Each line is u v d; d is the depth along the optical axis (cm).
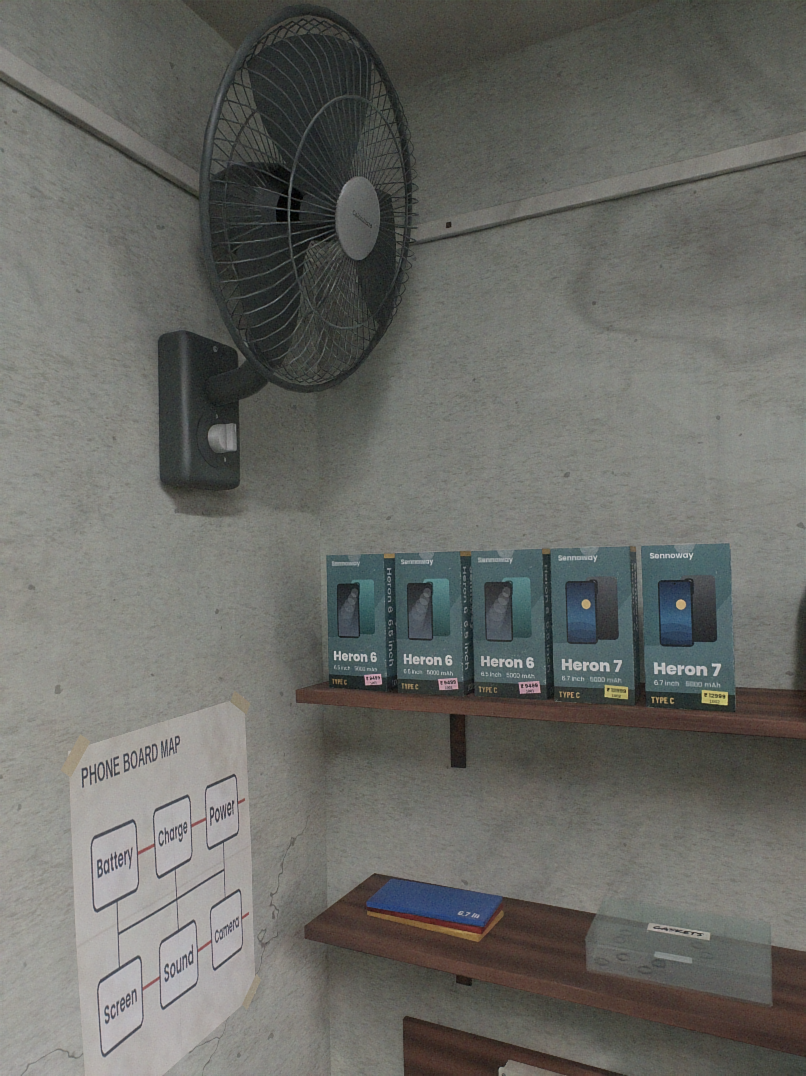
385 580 102.8
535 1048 111.3
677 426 103.8
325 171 82.9
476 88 117.6
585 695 90.6
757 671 98.9
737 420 100.5
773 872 97.8
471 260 117.6
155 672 95.0
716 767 101.0
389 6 105.3
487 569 96.6
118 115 92.7
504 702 92.3
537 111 113.2
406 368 122.3
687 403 103.3
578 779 109.1
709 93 102.6
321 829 126.6
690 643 85.3
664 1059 103.3
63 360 84.5
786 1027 80.3
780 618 97.8
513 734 113.5
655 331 105.3
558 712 89.1
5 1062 75.7
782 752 97.5
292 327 93.9
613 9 106.8
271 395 118.3
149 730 93.8
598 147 109.1
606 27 108.9
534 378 112.8
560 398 111.1
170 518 98.2
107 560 89.0
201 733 101.9
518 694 94.5
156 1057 92.9
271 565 116.9
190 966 98.4
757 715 81.4
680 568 85.9
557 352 111.4
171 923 95.6
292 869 119.1
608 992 87.6
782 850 97.4
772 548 98.4
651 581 87.1
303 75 83.0
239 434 103.1
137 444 93.7
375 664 103.0
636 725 85.1
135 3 95.8
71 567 84.5
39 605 80.8
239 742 108.7
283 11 77.7
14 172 79.8
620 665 89.0
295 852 119.9
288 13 78.2
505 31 110.8
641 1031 104.7
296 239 86.3
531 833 112.0
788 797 97.1
